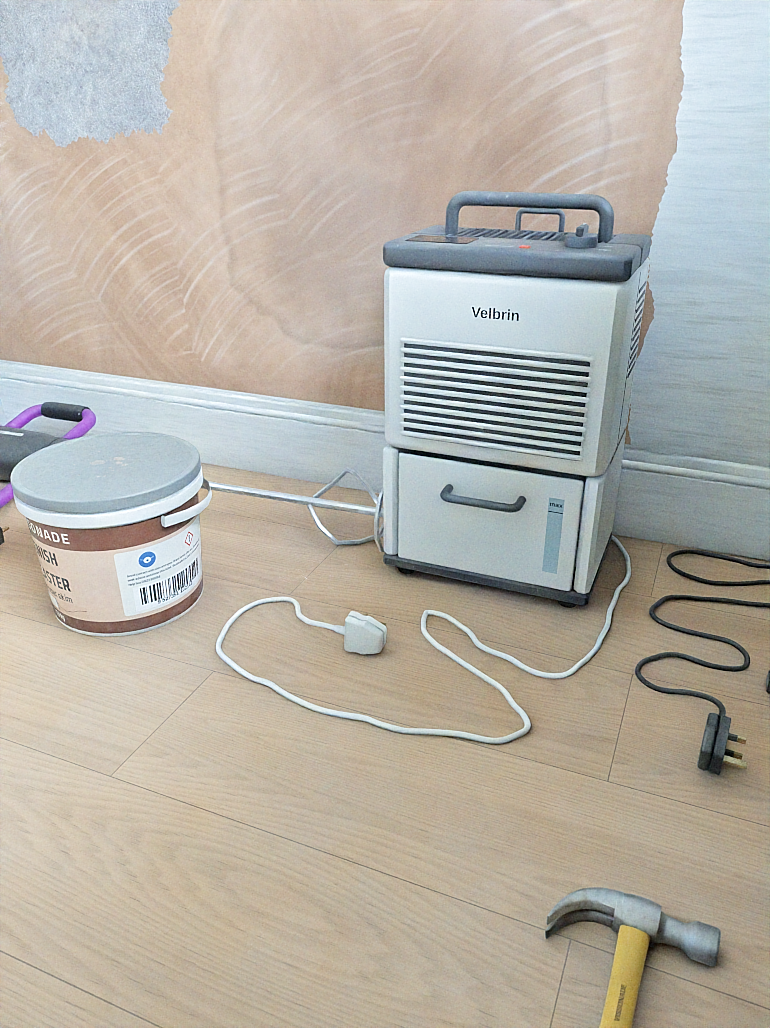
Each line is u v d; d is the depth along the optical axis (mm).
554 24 1052
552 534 1055
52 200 1479
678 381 1179
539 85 1089
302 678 970
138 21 1272
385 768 836
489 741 864
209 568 1208
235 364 1471
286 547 1265
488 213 1184
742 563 1209
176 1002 616
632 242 968
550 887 706
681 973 635
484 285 954
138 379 1575
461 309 977
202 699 936
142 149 1363
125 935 666
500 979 631
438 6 1097
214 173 1330
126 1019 604
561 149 1111
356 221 1268
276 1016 606
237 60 1236
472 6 1081
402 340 1020
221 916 682
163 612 1060
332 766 839
